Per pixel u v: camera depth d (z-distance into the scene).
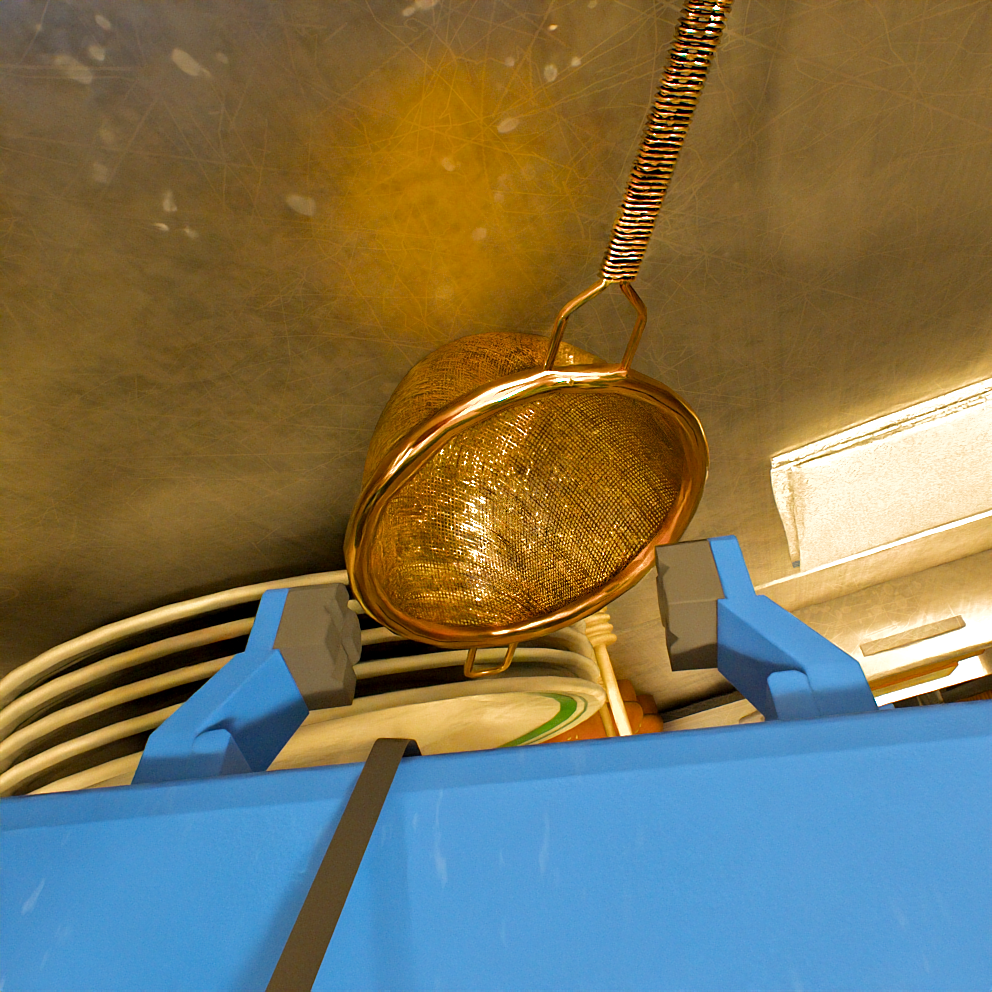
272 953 0.096
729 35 0.145
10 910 0.105
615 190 0.172
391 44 0.130
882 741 0.105
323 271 0.172
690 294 0.213
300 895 0.101
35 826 0.114
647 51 0.143
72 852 0.110
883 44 0.155
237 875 0.104
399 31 0.129
